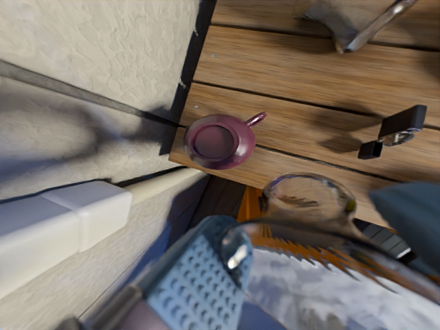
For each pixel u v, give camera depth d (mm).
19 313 158
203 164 146
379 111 154
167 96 206
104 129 145
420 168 160
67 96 107
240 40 167
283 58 162
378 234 716
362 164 173
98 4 98
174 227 728
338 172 182
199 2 176
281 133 185
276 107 178
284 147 189
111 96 135
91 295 286
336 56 150
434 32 129
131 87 149
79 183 148
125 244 314
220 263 53
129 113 166
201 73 188
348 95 157
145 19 130
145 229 379
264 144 194
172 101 222
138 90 158
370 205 184
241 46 168
